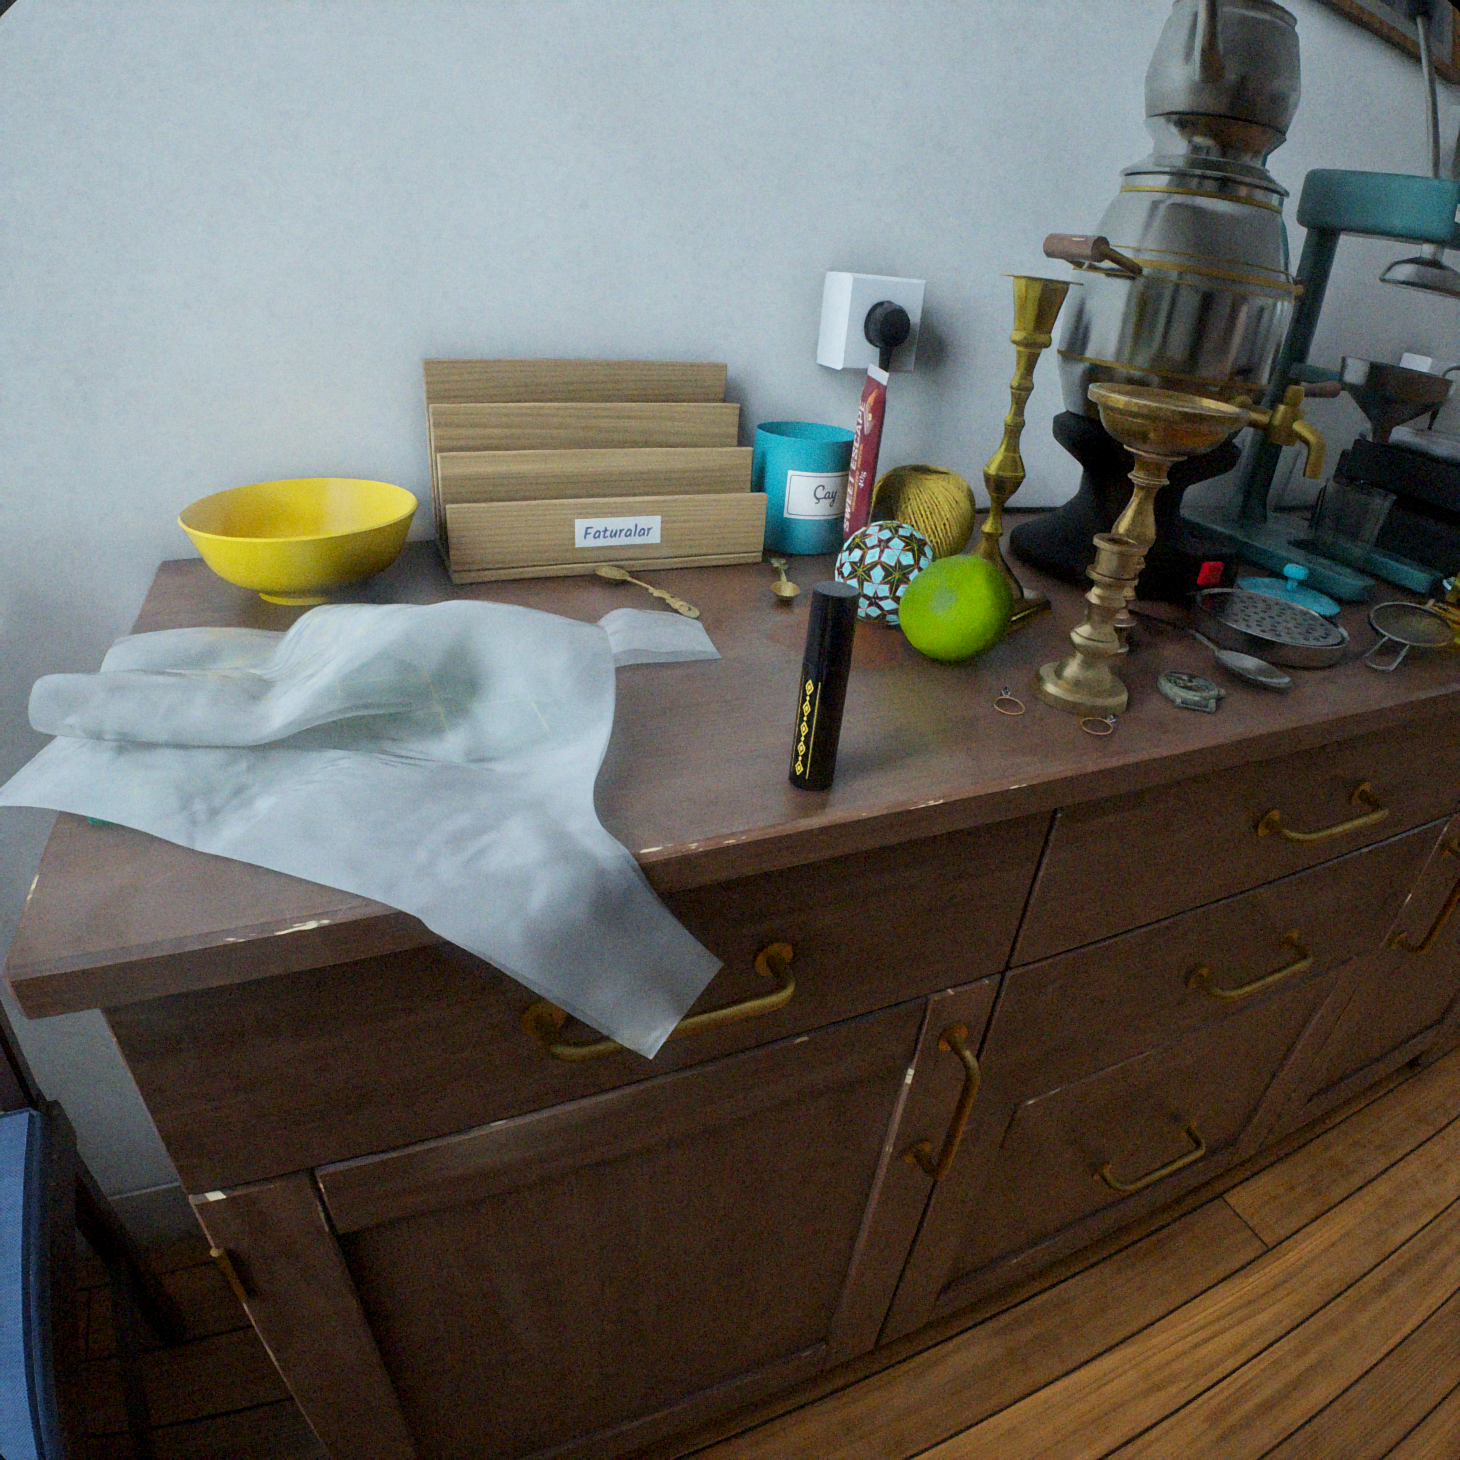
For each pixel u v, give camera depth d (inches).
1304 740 22.50
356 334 25.65
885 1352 38.46
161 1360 34.53
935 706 21.07
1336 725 22.89
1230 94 23.02
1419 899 34.91
